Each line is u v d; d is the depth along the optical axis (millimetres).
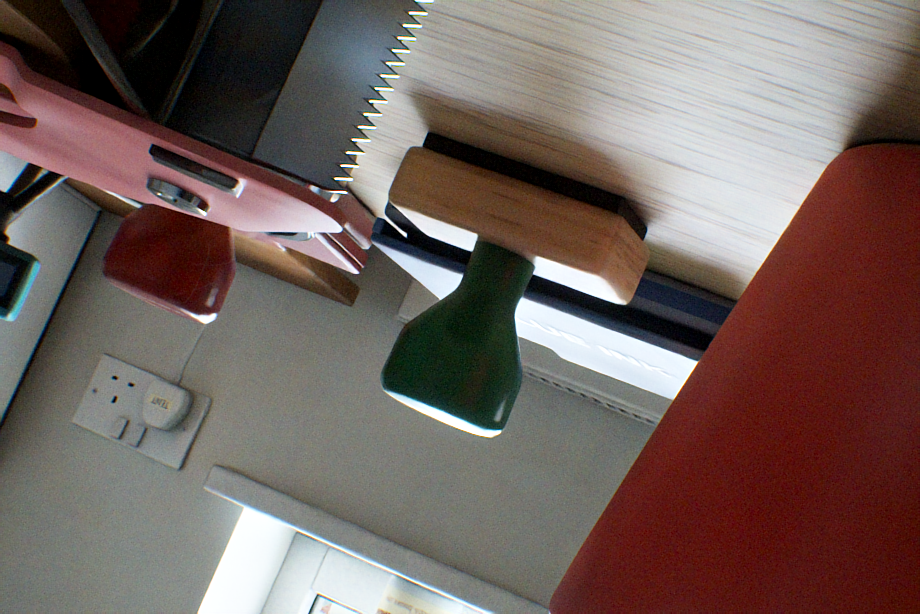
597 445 2109
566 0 348
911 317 321
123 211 2239
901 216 331
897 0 284
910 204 331
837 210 342
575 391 2069
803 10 304
